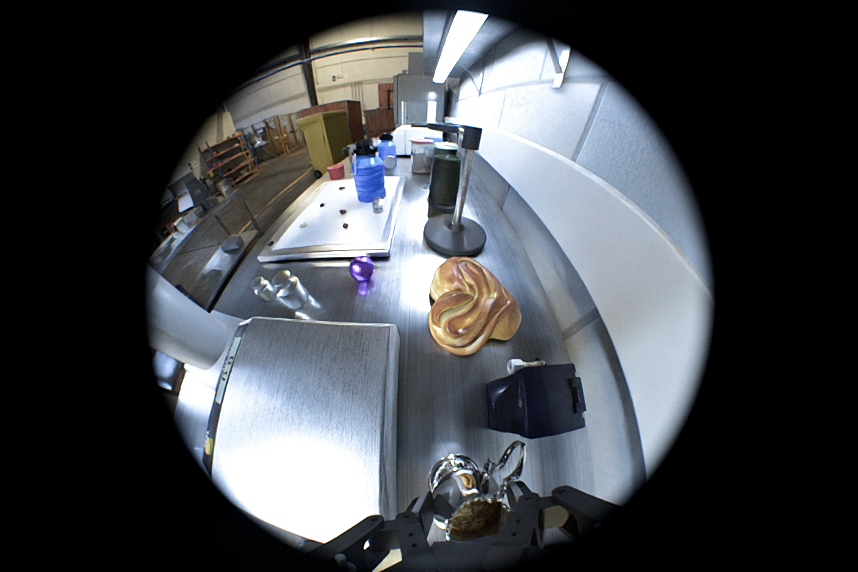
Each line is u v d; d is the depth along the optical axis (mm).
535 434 99
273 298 257
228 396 107
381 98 5677
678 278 62
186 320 118
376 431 118
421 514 65
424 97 1046
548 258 295
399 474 141
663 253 73
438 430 173
